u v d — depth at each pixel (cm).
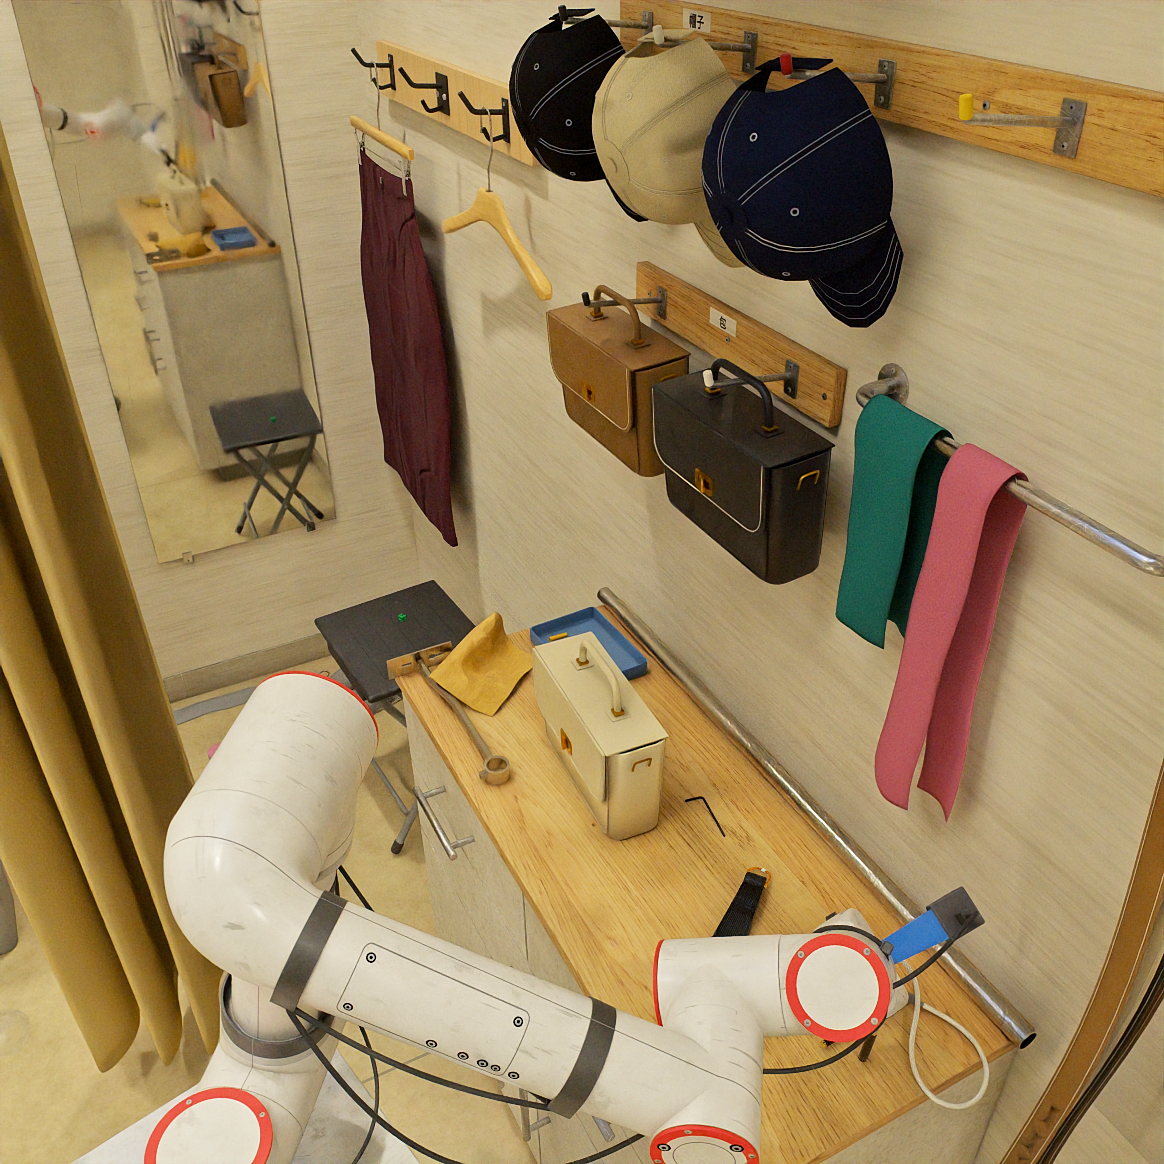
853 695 129.4
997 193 90.4
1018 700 104.6
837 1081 110.3
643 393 132.3
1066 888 105.4
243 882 74.6
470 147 188.3
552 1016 77.0
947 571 98.3
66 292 223.0
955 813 117.9
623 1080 76.5
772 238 92.9
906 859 128.6
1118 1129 107.5
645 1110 76.7
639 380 131.3
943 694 109.5
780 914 127.9
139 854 159.0
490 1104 191.6
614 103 106.0
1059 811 103.5
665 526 161.2
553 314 145.7
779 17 108.5
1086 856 101.8
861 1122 106.6
